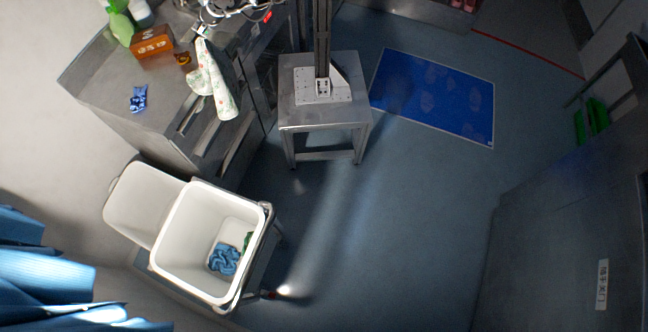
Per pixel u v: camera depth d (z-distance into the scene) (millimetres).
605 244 600
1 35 465
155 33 807
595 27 1903
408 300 1274
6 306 219
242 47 1008
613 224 592
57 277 426
